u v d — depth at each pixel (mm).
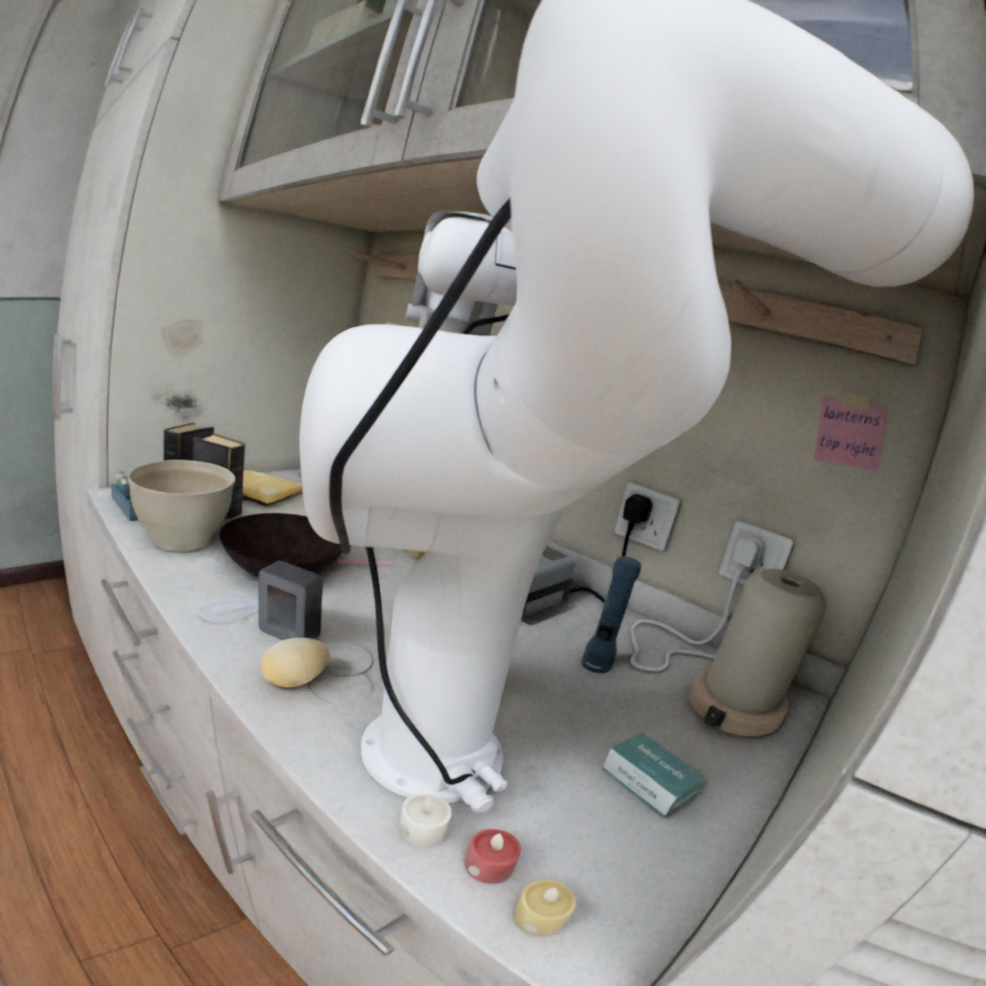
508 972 272
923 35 221
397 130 545
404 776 431
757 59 109
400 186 668
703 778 448
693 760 515
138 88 753
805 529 674
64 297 1198
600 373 169
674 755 478
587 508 886
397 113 482
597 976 268
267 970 747
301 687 531
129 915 751
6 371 1523
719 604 760
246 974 721
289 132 890
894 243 153
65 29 1099
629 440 201
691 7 102
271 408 1125
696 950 234
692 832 415
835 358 625
